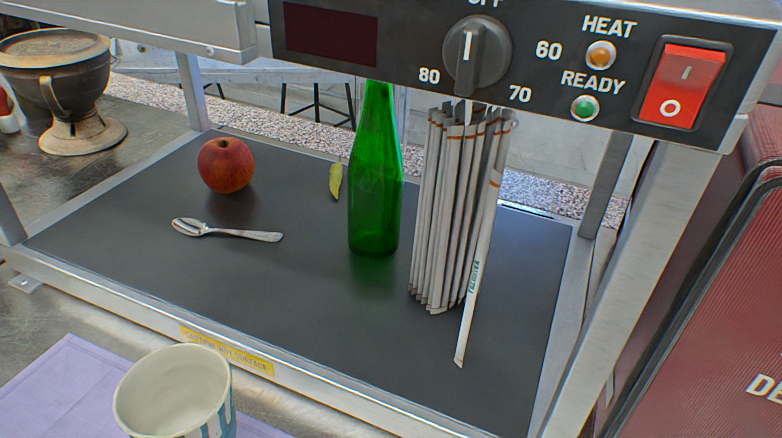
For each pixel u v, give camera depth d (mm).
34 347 499
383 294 517
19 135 837
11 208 540
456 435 402
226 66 1694
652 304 365
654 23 190
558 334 490
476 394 427
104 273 522
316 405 462
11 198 695
